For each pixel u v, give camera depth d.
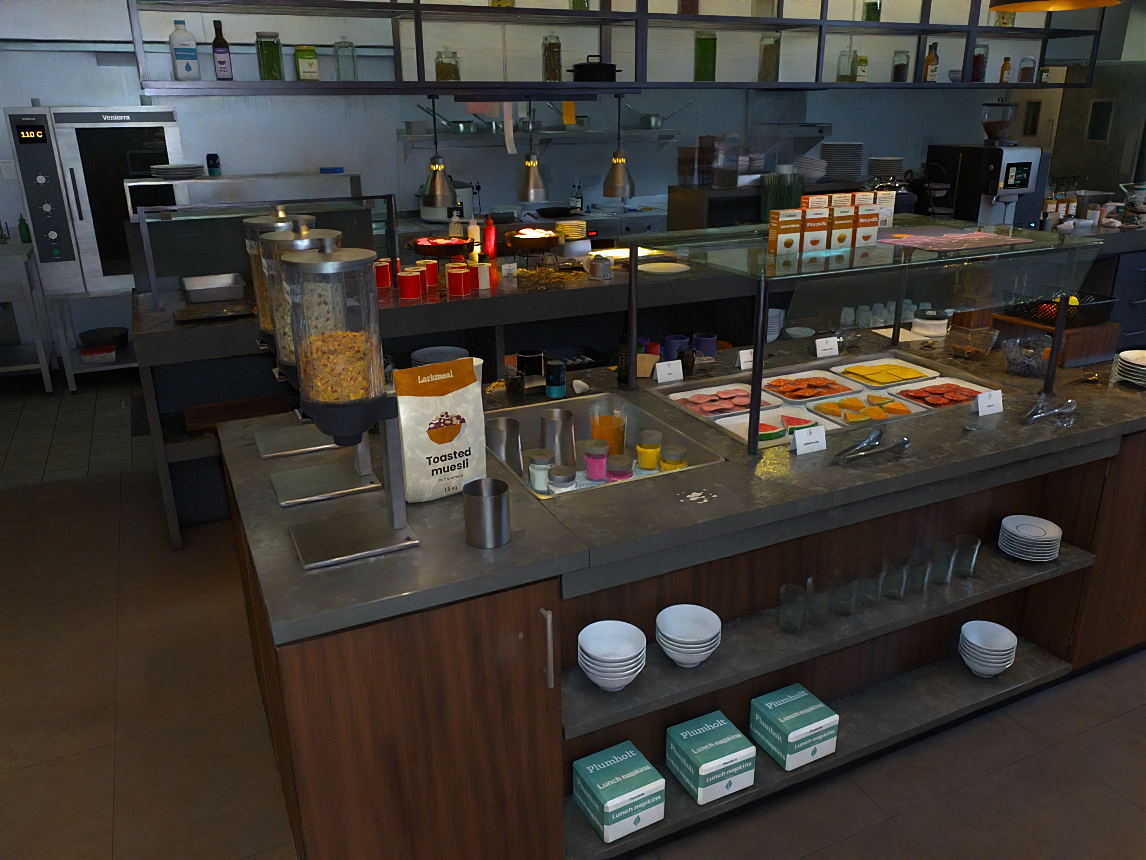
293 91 3.971
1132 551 2.597
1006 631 2.588
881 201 2.595
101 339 5.846
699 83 4.803
